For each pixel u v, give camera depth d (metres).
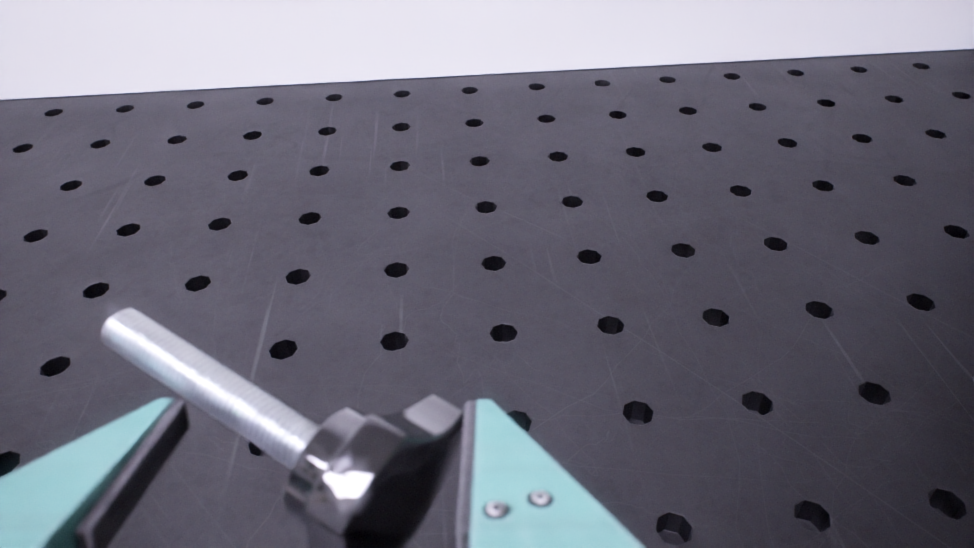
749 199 0.406
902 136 0.460
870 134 0.463
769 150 0.449
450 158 0.447
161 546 0.245
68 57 0.509
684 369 0.305
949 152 0.443
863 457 0.269
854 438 0.276
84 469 0.102
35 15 0.488
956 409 0.286
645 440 0.276
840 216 0.391
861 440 0.275
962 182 0.416
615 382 0.300
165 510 0.256
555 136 0.467
